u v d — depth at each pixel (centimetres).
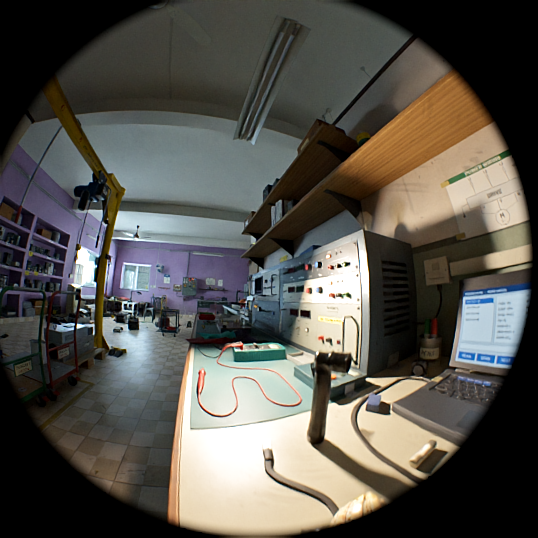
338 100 161.4
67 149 187.7
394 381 30.2
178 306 740.3
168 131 214.3
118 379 137.8
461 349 23.3
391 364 39.3
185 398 29.0
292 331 75.3
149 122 166.3
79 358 130.1
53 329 112.9
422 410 15.8
